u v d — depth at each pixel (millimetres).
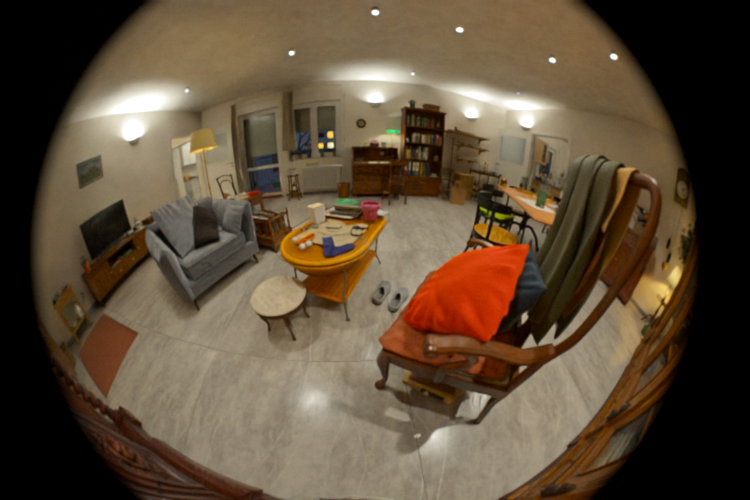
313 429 628
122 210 1239
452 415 663
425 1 584
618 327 656
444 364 502
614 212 194
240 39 903
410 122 3361
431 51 1576
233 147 3351
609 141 873
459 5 516
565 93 1086
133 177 1437
